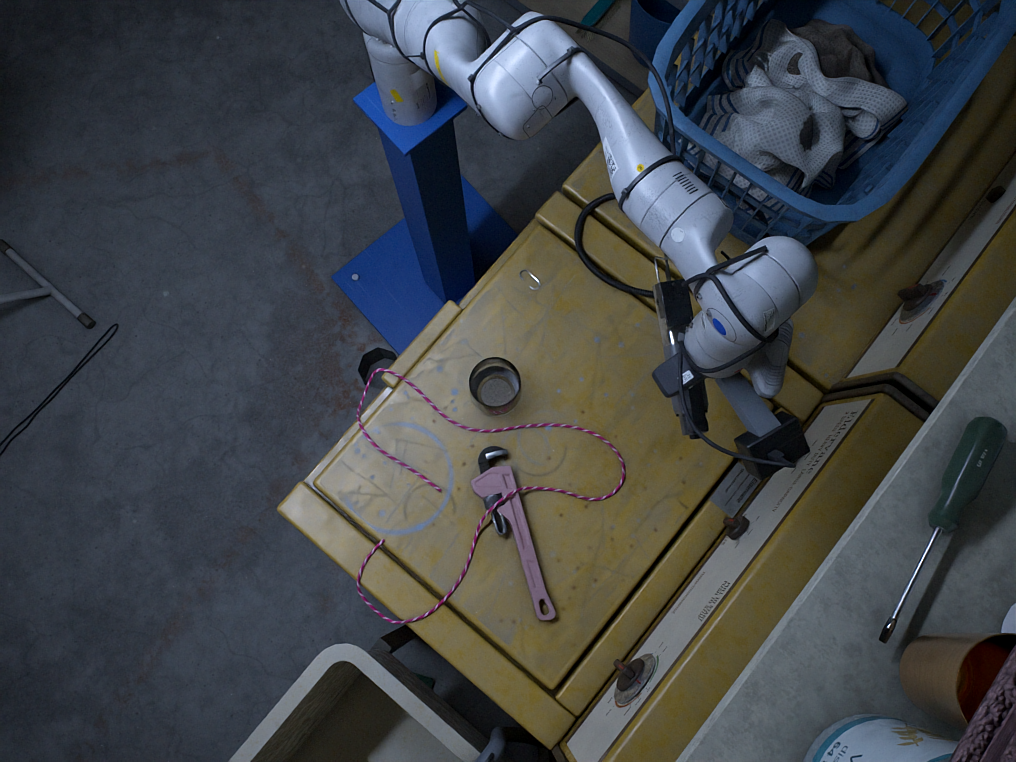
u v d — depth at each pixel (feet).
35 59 8.106
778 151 4.131
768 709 2.186
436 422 4.259
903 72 4.650
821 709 2.186
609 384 4.298
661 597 4.081
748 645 3.510
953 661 1.885
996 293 3.834
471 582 4.092
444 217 5.801
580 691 3.990
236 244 7.693
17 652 6.937
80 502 7.199
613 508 4.166
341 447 4.316
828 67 4.444
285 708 4.175
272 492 7.214
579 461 4.215
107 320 7.543
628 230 4.482
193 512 7.180
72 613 7.004
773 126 4.115
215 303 7.574
